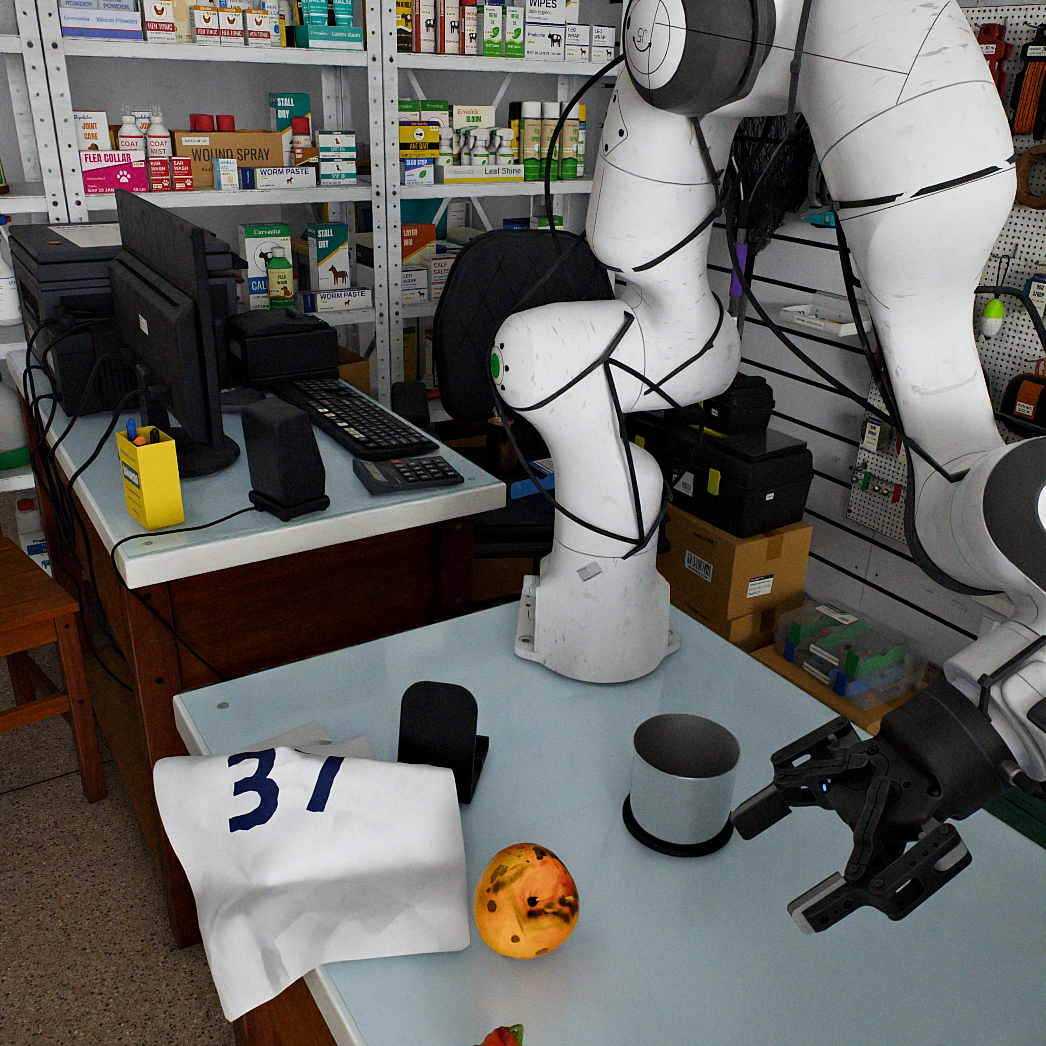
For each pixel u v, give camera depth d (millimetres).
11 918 1691
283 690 1021
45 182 2110
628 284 953
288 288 2504
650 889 785
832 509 2487
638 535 995
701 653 1113
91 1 2057
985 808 1961
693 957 725
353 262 2859
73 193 2146
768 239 2415
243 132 2502
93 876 1784
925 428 698
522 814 860
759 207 2370
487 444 2163
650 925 751
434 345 2302
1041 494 568
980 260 641
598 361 893
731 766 837
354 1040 655
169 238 1375
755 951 732
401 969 707
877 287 658
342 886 763
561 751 943
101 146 2241
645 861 813
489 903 687
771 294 2519
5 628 1719
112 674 2075
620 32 2807
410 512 1483
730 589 2245
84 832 1886
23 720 1819
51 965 1605
